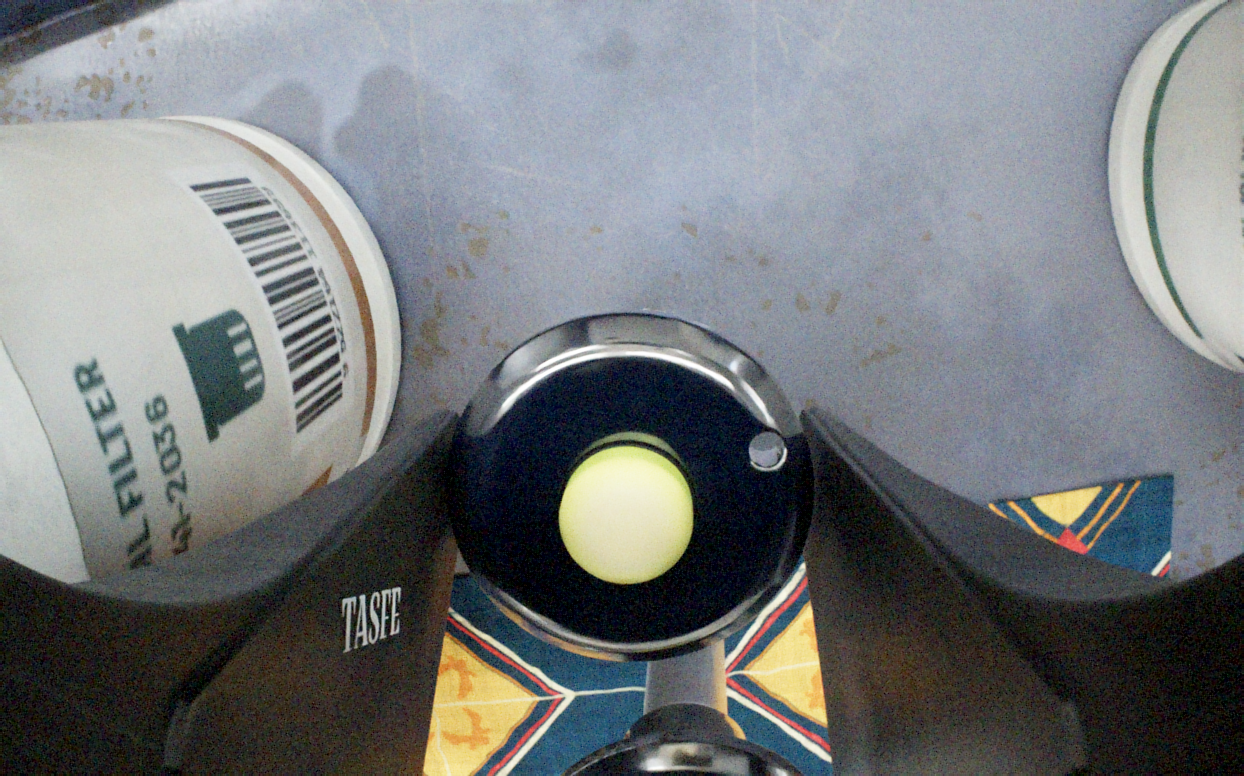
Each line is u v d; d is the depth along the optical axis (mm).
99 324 118
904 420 229
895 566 94
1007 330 219
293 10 219
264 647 74
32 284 109
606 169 222
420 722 125
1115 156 195
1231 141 143
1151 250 189
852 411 230
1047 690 58
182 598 66
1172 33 180
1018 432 225
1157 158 175
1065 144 204
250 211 176
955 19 200
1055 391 221
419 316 237
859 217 217
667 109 216
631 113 217
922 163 211
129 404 120
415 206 230
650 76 214
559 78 217
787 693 252
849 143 212
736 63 210
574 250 228
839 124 211
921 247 216
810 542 135
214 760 64
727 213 221
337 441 198
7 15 210
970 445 228
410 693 120
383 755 108
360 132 226
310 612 84
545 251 229
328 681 89
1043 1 195
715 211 221
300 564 84
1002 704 66
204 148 184
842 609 117
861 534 107
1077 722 55
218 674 65
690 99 214
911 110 208
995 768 67
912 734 88
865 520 105
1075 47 196
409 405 244
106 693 52
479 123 222
